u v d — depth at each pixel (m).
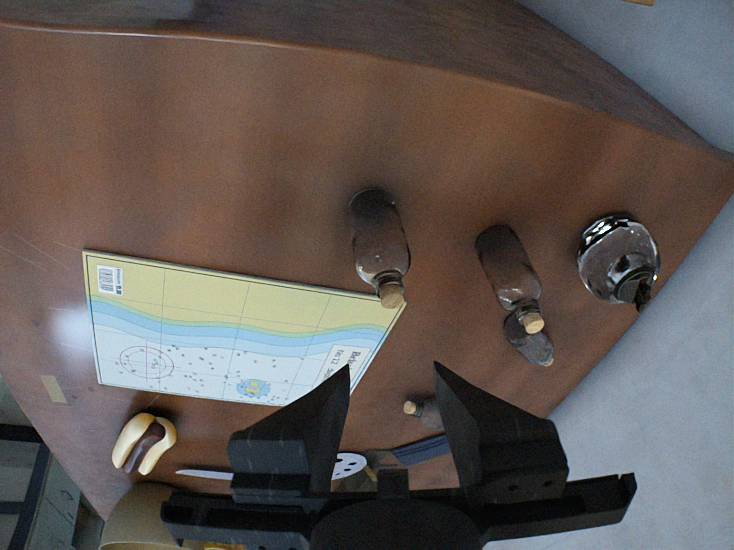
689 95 0.479
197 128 0.303
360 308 0.452
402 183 0.361
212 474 0.681
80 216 0.336
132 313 0.416
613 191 0.392
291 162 0.334
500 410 0.162
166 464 0.669
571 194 0.389
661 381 0.513
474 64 0.363
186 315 0.427
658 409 0.511
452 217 0.392
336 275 0.423
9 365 0.455
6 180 0.299
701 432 0.443
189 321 0.434
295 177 0.344
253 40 0.267
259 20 0.328
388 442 0.689
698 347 0.463
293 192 0.353
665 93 0.517
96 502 0.784
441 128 0.330
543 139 0.345
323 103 0.305
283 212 0.365
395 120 0.321
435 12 0.501
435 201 0.377
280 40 0.271
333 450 0.194
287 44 0.272
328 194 0.359
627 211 0.412
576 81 0.431
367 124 0.321
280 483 0.156
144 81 0.271
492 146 0.346
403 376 0.558
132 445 0.543
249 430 0.157
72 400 0.518
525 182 0.374
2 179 0.297
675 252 0.466
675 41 0.494
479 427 0.151
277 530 0.147
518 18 0.657
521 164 0.361
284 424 0.161
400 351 0.520
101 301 0.399
